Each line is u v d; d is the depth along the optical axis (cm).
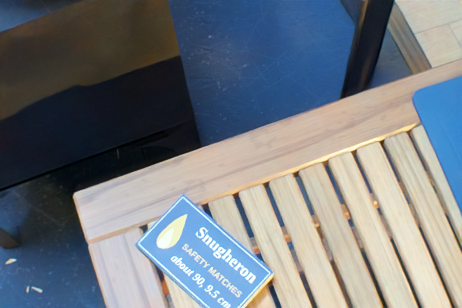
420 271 62.0
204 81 119.9
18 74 66.8
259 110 117.3
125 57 71.5
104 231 65.0
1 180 86.7
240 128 116.2
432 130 66.6
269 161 66.8
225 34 123.2
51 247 110.2
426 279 61.7
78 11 61.3
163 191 66.2
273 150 67.2
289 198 65.4
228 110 117.6
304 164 66.5
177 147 97.5
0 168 83.6
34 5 59.0
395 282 61.8
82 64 69.6
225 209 65.3
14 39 61.3
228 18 124.5
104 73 72.8
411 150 66.5
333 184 111.7
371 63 111.8
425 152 66.4
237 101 118.1
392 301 61.1
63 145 84.4
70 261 109.2
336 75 119.0
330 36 122.0
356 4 124.3
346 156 66.6
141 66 74.3
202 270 61.0
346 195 65.2
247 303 61.5
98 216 65.6
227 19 124.4
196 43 122.8
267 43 122.1
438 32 122.5
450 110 67.2
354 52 79.2
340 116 68.1
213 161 67.1
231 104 118.0
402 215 64.1
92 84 73.9
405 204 64.5
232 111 117.5
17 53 63.5
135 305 62.2
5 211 112.9
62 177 114.7
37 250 110.1
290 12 124.3
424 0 125.3
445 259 62.3
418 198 64.7
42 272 108.7
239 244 61.7
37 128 78.1
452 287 61.2
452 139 66.1
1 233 103.3
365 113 68.1
